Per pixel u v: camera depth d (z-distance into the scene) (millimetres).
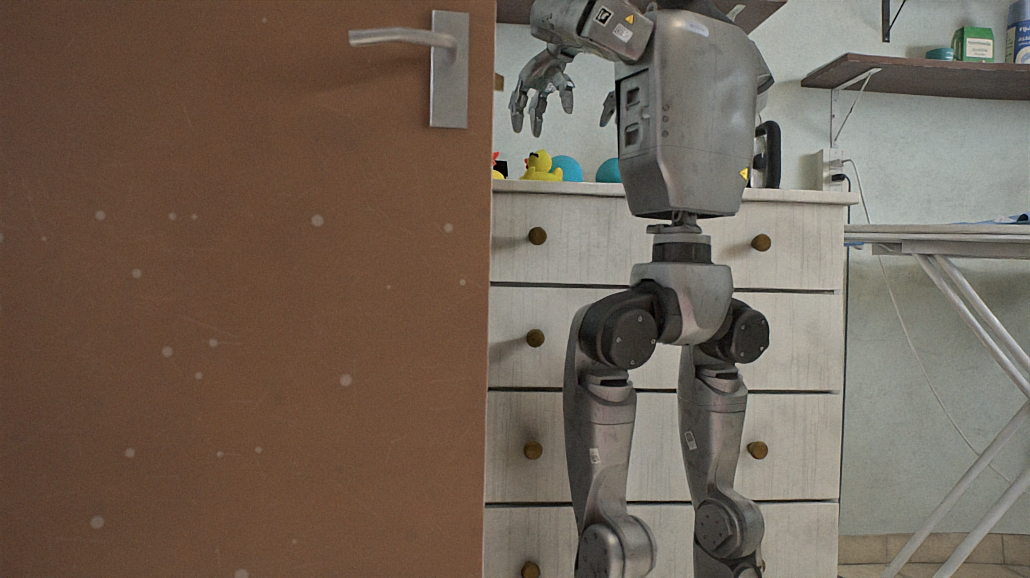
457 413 815
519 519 1223
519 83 1310
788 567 1277
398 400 805
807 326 1288
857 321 1827
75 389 754
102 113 762
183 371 771
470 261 819
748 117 1008
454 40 765
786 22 1817
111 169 763
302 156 793
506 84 1733
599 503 973
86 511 754
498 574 1218
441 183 816
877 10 1847
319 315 793
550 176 1322
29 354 748
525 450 1197
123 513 760
